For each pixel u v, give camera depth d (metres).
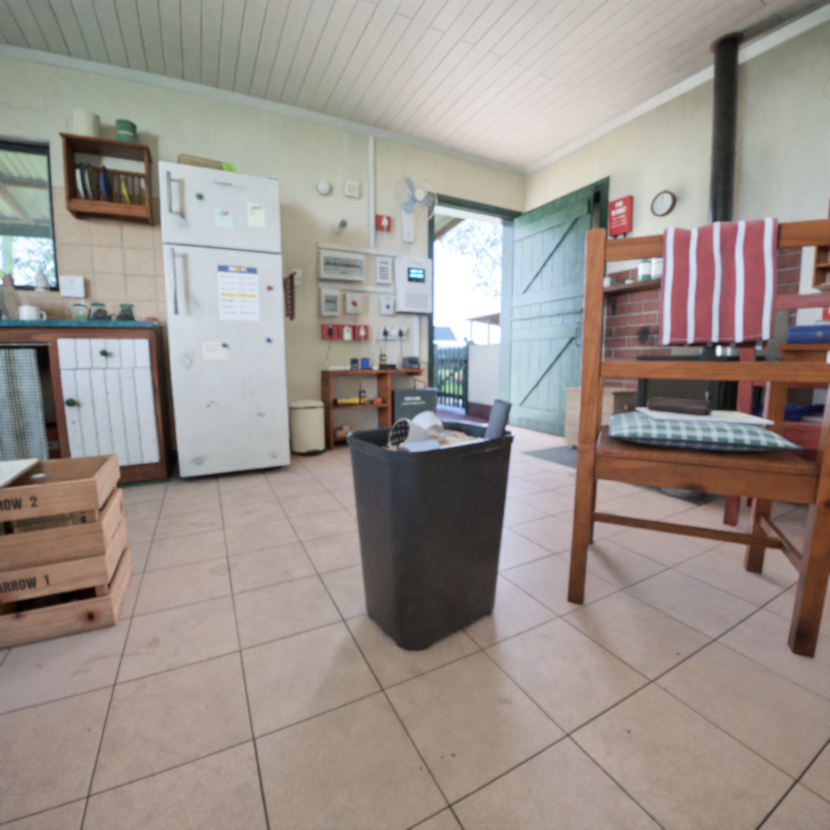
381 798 0.605
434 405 3.418
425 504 0.864
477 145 3.341
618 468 1.039
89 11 1.882
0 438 1.893
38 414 1.930
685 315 0.880
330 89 2.601
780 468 0.872
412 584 0.893
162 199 2.001
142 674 0.851
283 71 2.415
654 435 1.032
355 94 2.659
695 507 1.818
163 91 2.456
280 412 2.408
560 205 3.289
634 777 0.626
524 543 1.489
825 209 1.950
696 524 1.627
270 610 1.092
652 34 2.090
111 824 0.552
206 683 0.833
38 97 2.177
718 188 2.189
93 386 2.026
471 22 2.050
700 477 0.953
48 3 1.809
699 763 0.642
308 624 1.034
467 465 0.922
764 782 0.601
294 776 0.639
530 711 0.765
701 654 0.899
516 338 3.877
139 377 2.117
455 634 0.995
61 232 2.316
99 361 2.026
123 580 1.142
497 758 0.670
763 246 0.798
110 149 2.281
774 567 1.268
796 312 2.102
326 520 1.716
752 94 2.174
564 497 1.979
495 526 1.015
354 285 3.168
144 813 0.571
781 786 0.592
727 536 1.091
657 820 0.559
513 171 3.748
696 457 0.951
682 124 2.535
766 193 2.173
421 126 3.056
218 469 2.286
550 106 2.784
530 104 2.766
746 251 0.816
